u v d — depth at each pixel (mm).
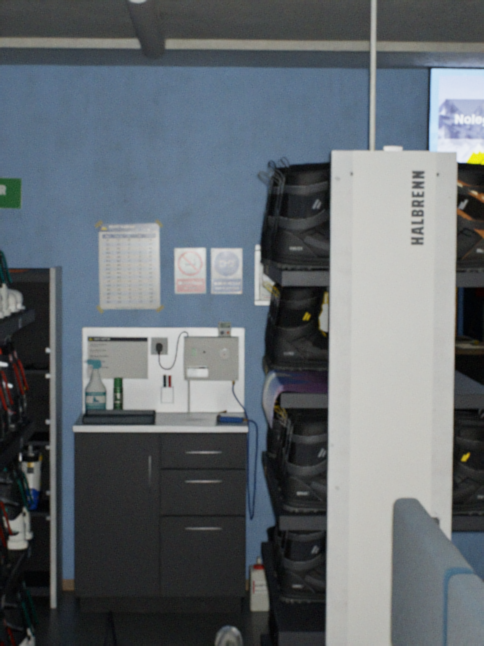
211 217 7115
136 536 6698
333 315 4372
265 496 7211
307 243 4555
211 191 7106
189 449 6679
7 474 5371
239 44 6038
